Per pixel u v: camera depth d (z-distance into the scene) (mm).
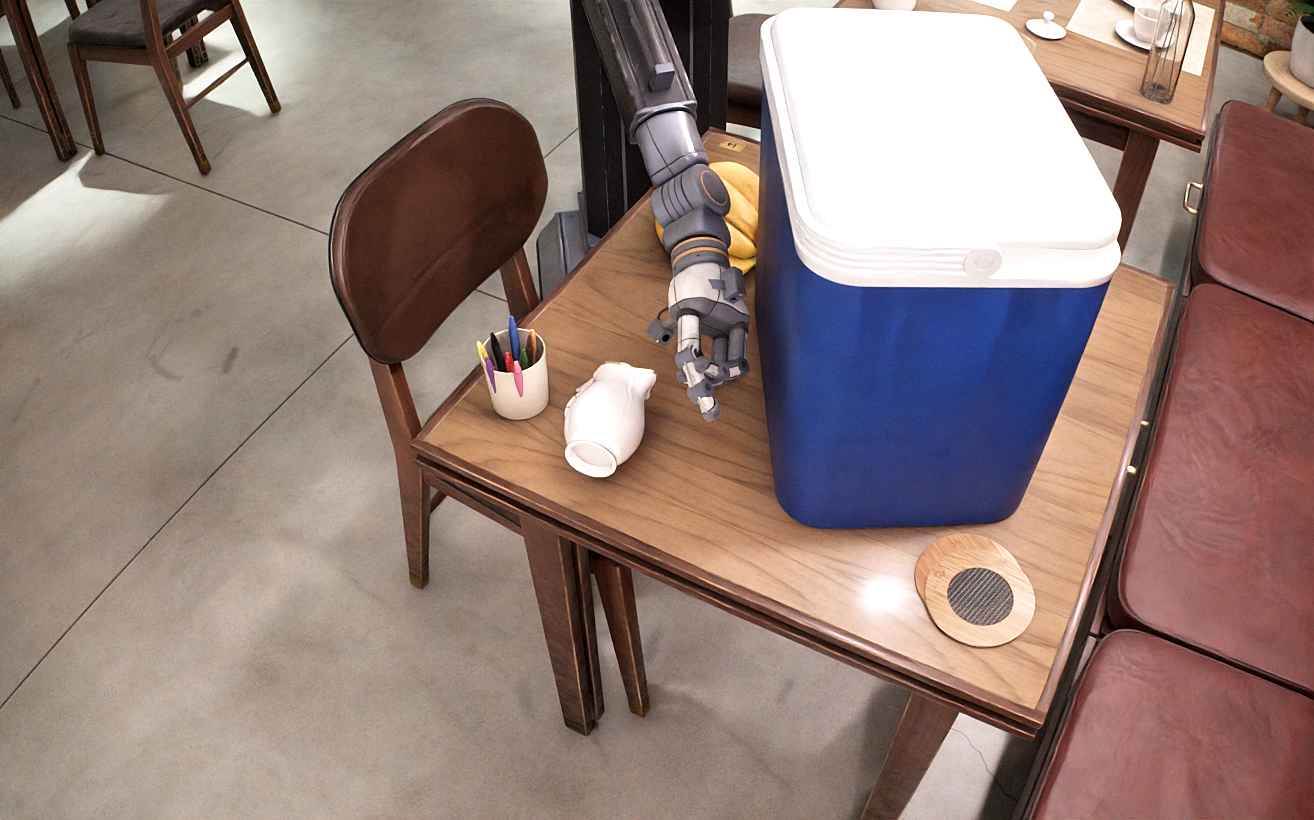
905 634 949
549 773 1631
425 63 3179
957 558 998
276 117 3004
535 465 1097
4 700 1687
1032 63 926
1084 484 1061
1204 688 1192
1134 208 1779
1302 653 1212
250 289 2455
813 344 855
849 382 871
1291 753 1113
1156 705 1181
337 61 3226
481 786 1615
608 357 1201
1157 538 1354
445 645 1795
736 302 1057
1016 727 905
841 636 951
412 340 1416
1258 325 1644
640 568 1043
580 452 1057
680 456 1101
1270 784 1087
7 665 1740
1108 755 1141
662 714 1701
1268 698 1173
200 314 2401
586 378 1180
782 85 916
